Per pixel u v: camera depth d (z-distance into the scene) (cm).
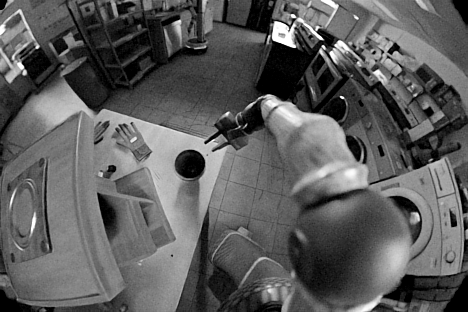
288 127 13.8
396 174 54.8
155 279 29.3
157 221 35.7
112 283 7.8
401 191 45.6
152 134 53.8
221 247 83.4
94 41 99.8
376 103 104.8
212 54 260.1
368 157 82.9
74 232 8.2
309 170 9.8
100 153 45.0
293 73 167.1
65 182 10.2
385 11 124.4
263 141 166.5
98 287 6.1
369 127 85.1
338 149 9.1
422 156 70.0
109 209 22.1
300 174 10.6
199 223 41.3
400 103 157.3
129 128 52.1
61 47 163.3
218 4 363.2
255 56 288.5
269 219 123.1
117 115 55.3
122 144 48.0
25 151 9.1
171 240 33.9
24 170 8.0
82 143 13.8
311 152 10.2
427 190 29.4
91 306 15.8
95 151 44.8
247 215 122.3
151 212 36.6
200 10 174.0
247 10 365.0
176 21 176.1
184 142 54.6
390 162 60.7
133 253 19.3
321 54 199.2
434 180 26.0
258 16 378.1
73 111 139.6
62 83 165.3
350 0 224.0
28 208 6.3
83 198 10.8
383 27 198.5
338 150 9.1
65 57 138.0
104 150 46.1
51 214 7.8
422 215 27.0
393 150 66.8
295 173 11.4
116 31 123.0
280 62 159.2
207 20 276.5
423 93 119.7
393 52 180.1
